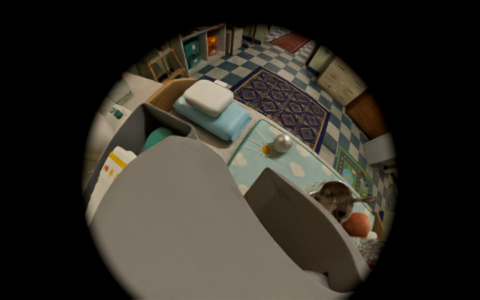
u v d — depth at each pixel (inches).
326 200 8.78
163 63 37.91
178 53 36.78
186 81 9.74
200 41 40.30
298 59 70.37
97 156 7.02
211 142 10.84
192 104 8.44
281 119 53.48
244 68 57.83
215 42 46.65
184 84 9.82
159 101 8.63
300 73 65.34
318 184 6.92
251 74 57.12
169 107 10.28
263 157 9.84
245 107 12.01
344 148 57.65
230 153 10.91
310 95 61.36
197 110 9.31
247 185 9.30
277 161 9.95
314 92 62.91
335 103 65.09
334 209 8.09
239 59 59.35
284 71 62.67
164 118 7.85
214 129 9.59
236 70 56.60
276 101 55.32
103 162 6.05
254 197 3.32
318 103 60.87
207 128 9.89
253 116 11.93
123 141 7.11
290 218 2.27
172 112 10.85
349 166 56.02
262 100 54.10
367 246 4.91
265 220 2.75
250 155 9.73
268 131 10.36
